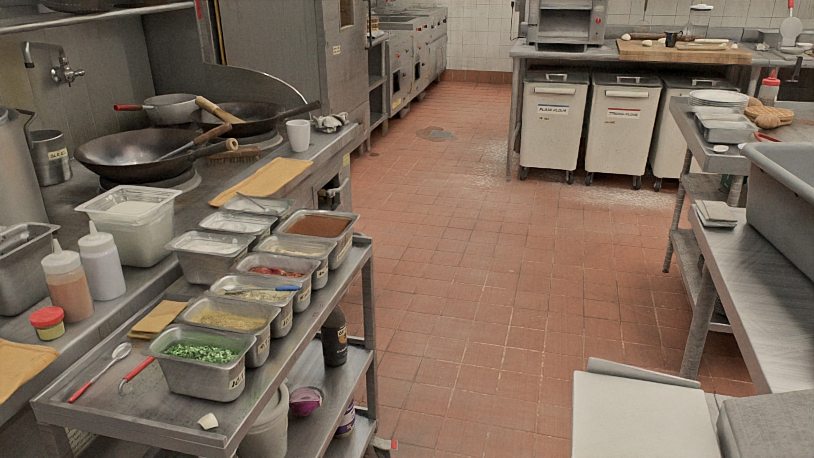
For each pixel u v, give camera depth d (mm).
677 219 2902
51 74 2159
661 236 3416
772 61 3483
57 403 1004
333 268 1442
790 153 1329
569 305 2756
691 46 3604
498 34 7115
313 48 3733
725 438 728
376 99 5236
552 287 2904
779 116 2341
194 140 1911
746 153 1293
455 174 4379
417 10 6644
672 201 3891
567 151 4055
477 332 2566
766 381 861
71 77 2165
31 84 2092
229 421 989
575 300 2796
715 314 2248
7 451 1055
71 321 1174
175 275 1409
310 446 1377
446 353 2432
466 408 2140
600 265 3106
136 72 2591
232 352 1038
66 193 1884
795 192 1114
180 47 2612
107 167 1731
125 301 1255
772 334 963
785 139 2193
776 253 1219
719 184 2676
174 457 1349
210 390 1012
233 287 1216
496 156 4758
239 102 2506
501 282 2952
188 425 981
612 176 4326
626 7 4246
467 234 3452
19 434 1076
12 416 1026
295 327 1236
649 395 804
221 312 1145
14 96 2032
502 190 4082
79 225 1663
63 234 1610
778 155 1333
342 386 1567
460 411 2126
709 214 1341
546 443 1987
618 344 2483
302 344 1198
